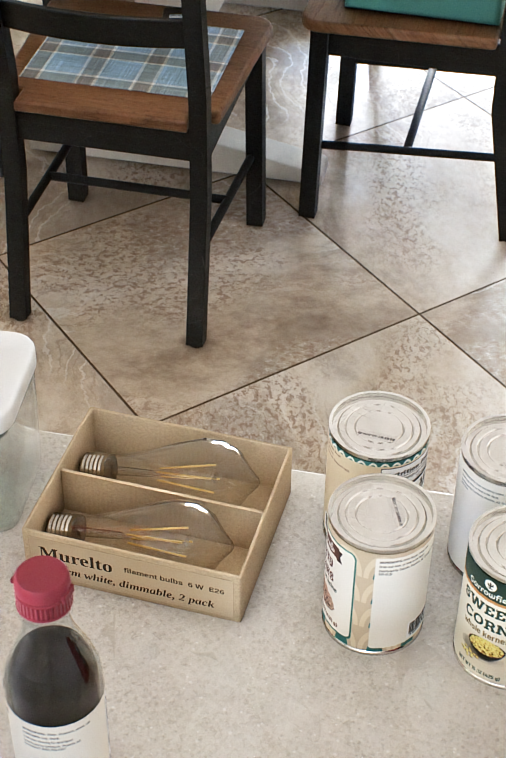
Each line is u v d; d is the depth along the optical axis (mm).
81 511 1191
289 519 1193
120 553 1098
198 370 2755
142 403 2683
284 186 3231
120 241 3068
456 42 2801
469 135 3402
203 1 2380
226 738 1031
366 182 3247
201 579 1090
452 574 1150
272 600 1128
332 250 3051
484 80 3598
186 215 3142
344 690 1064
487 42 2789
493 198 3204
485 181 3255
